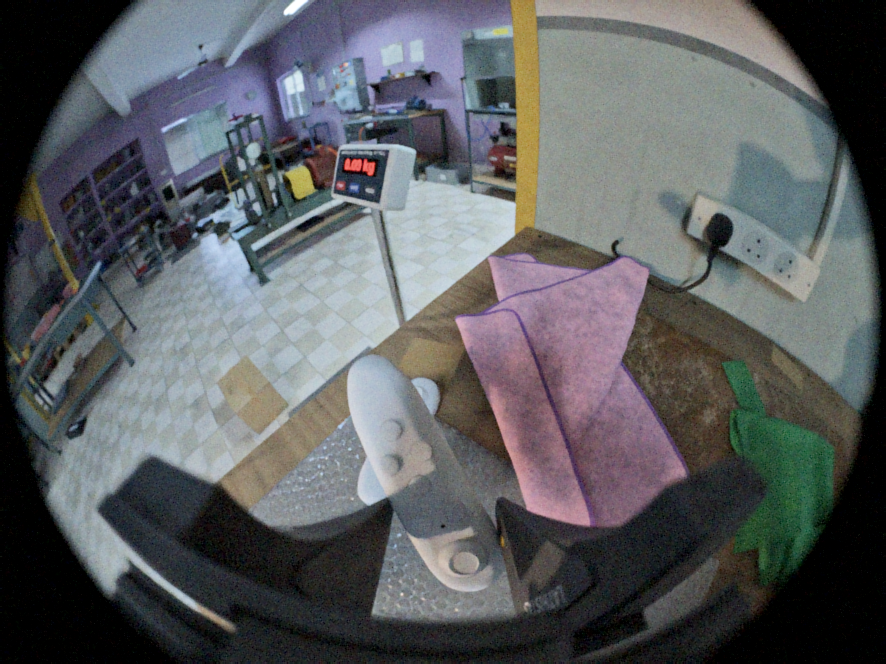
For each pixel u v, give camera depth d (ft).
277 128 18.238
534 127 1.292
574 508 0.564
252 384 3.426
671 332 1.002
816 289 0.522
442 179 9.709
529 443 0.725
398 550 0.585
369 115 10.272
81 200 7.186
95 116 4.738
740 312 0.978
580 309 1.122
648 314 1.092
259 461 0.770
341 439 0.839
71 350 5.385
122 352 4.254
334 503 0.684
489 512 0.650
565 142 1.242
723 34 0.316
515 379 0.906
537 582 0.185
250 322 5.339
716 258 0.981
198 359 4.657
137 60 3.868
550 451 0.698
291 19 9.946
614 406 0.813
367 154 1.968
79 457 2.272
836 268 0.369
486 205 8.163
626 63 0.764
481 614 0.437
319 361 4.470
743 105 0.481
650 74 0.725
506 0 5.169
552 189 1.468
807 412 0.491
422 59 8.498
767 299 0.814
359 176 2.069
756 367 0.772
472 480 0.723
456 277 5.733
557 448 0.701
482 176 8.781
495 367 0.956
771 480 0.391
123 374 4.373
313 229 7.073
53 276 6.367
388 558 0.568
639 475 0.631
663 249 1.193
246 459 0.771
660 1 0.413
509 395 0.855
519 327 1.059
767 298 0.812
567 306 1.142
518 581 0.233
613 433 0.748
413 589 0.501
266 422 3.562
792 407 0.557
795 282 0.589
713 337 0.944
